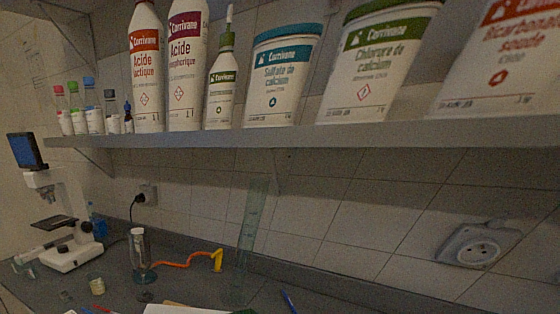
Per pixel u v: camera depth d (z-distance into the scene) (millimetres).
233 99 468
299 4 429
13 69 1039
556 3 222
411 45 293
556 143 241
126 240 1059
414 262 514
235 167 651
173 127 541
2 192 1264
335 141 347
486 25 258
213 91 460
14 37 933
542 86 253
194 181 756
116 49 692
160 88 547
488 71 262
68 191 783
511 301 453
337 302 630
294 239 651
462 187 419
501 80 259
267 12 459
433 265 497
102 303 687
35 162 645
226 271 792
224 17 503
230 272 786
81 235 891
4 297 1498
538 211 382
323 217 579
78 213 846
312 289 674
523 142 253
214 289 712
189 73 469
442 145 287
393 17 281
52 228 751
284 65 370
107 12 653
